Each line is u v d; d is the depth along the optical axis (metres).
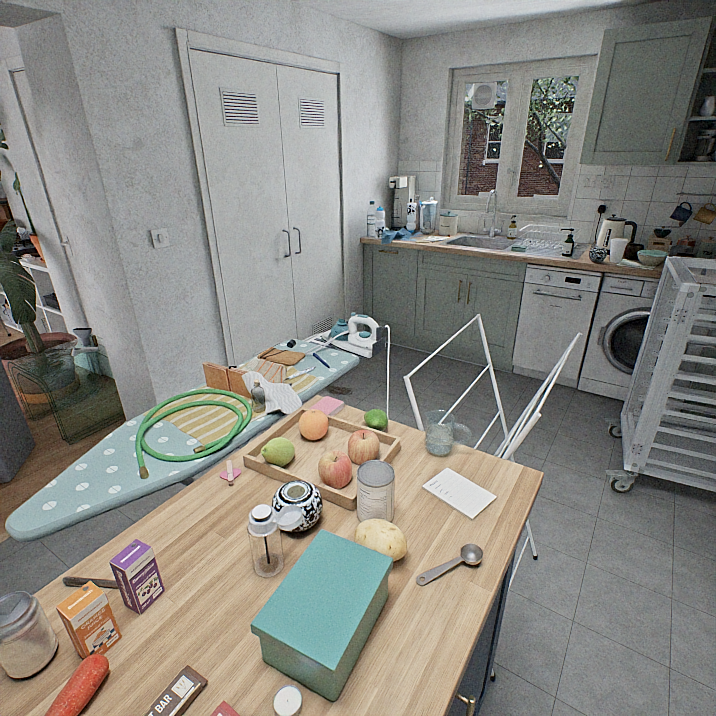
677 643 1.561
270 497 0.961
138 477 1.070
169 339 2.300
